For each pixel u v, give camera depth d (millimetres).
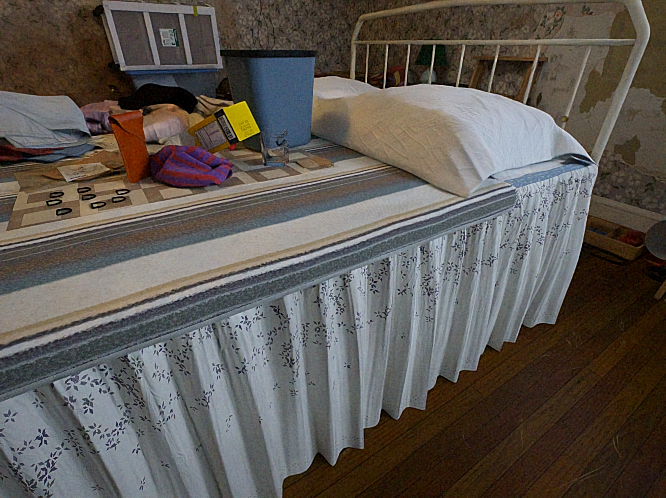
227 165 956
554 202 1096
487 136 945
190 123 1290
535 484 888
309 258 613
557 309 1363
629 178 1967
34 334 437
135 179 890
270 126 1102
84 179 881
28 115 1126
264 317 635
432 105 1026
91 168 968
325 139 1330
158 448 591
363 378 828
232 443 682
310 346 721
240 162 1058
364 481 890
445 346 1050
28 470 472
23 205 765
